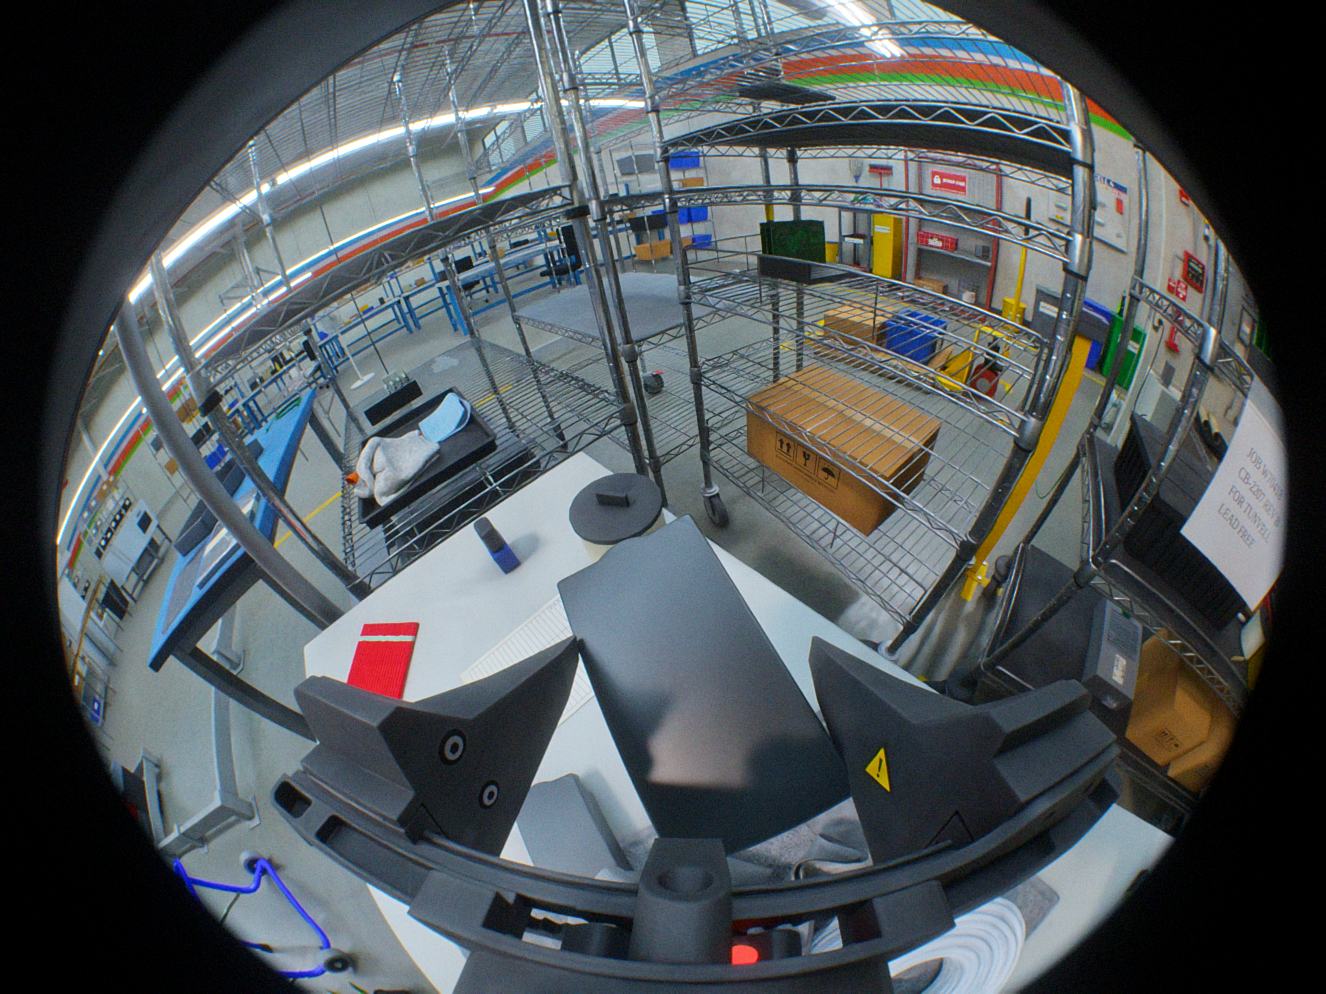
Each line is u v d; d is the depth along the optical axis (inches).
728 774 3.27
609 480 13.25
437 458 26.09
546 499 18.21
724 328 109.15
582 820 7.09
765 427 38.35
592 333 38.19
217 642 35.75
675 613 4.57
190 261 65.50
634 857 6.75
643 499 12.28
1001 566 31.44
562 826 6.96
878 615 38.48
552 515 17.30
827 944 3.26
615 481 13.16
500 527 17.24
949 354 73.88
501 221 15.22
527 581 14.64
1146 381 31.42
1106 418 49.21
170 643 7.71
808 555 46.73
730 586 4.58
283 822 19.11
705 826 2.95
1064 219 55.27
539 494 18.58
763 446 40.34
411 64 97.81
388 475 22.66
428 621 13.63
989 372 61.26
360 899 14.43
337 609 15.35
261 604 52.61
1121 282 47.87
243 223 154.84
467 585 14.86
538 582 14.53
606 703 4.08
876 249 115.16
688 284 31.91
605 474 18.89
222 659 35.17
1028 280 83.68
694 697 3.89
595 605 4.91
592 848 6.41
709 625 4.36
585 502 12.61
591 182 23.33
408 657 12.22
